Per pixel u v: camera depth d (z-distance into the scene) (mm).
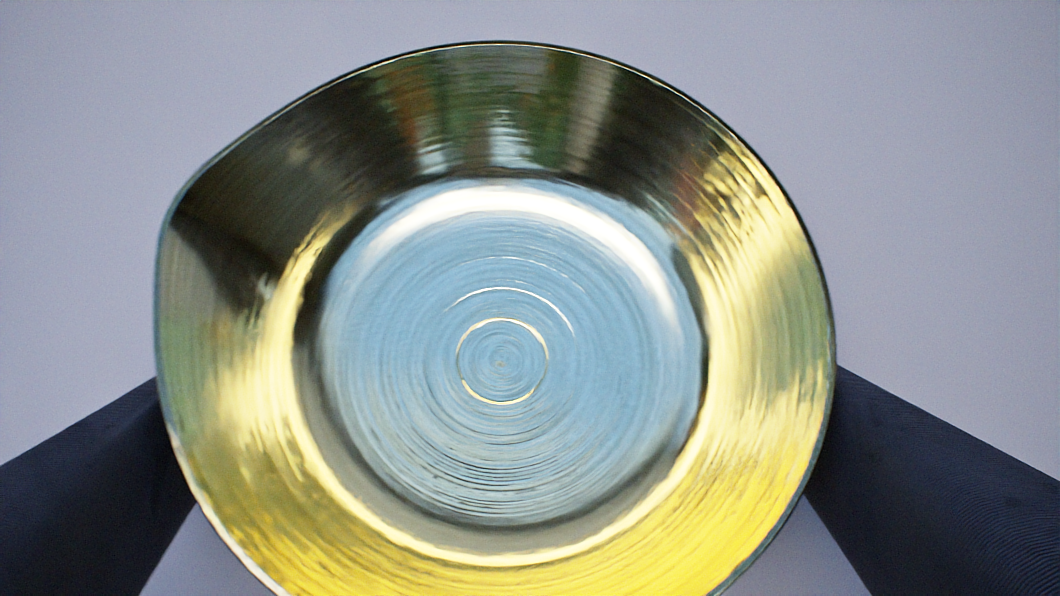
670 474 101
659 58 139
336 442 103
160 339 91
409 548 96
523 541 99
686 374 108
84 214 124
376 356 109
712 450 99
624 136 111
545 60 109
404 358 110
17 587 63
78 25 138
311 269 109
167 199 126
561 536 99
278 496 92
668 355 109
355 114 108
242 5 141
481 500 102
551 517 101
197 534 107
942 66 139
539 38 140
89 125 130
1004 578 62
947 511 70
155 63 135
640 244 114
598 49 139
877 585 81
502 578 94
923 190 130
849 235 126
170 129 131
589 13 142
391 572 91
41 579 66
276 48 137
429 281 114
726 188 106
